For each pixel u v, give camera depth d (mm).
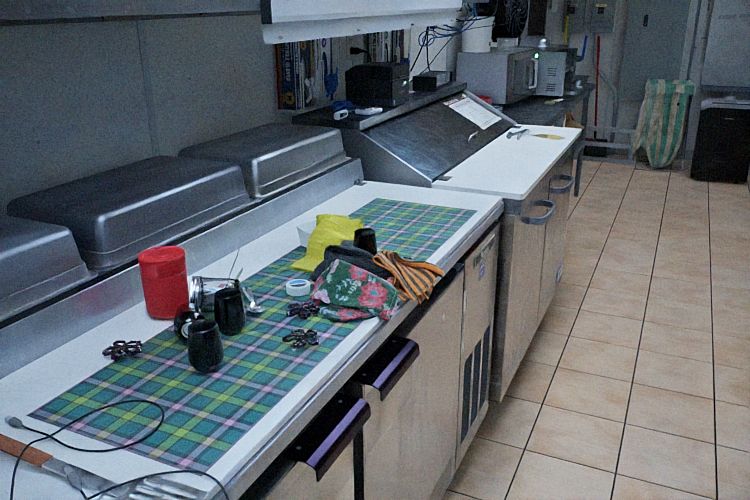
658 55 6076
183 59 1869
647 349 2981
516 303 2335
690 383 2717
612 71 6422
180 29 1841
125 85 1690
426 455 1701
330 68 2475
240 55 2102
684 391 2662
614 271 3827
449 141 2579
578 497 2104
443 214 1866
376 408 1327
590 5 6316
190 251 1477
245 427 946
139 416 973
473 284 1886
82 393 1030
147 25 1728
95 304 1244
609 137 6629
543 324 3214
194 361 1064
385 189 2115
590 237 4366
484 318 2071
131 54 1693
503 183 2175
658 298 3488
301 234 1614
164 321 1260
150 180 1512
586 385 2709
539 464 2254
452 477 1988
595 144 6316
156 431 939
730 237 4352
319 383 1065
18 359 1102
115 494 817
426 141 2469
